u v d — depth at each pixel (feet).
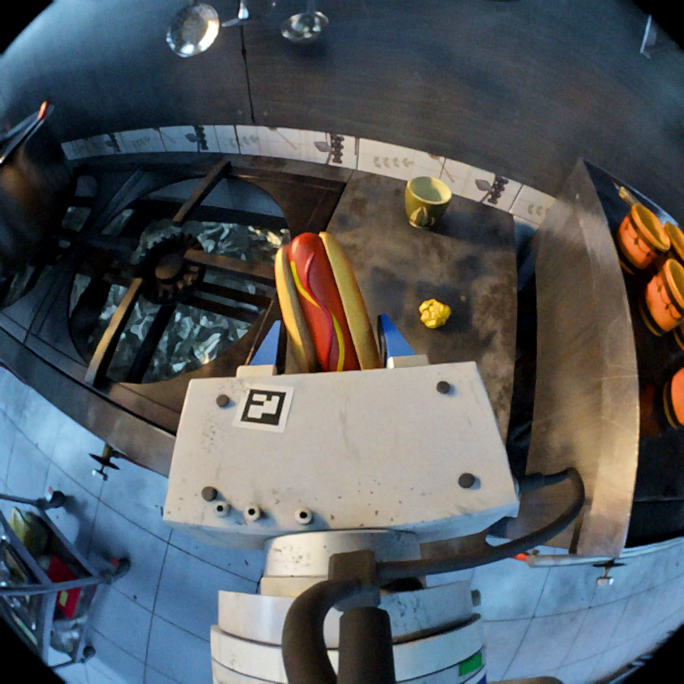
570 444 1.178
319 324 0.614
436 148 2.079
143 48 1.512
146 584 2.547
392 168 2.373
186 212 2.034
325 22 1.223
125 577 2.534
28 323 1.734
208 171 2.364
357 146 2.269
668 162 1.206
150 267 2.142
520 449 2.831
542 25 0.941
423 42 1.367
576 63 1.059
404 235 2.108
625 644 1.713
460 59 1.400
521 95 1.463
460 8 1.064
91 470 3.066
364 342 0.616
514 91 1.459
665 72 0.629
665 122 0.969
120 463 3.162
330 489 0.364
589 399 1.137
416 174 2.357
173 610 2.445
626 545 0.798
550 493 1.187
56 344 1.689
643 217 1.159
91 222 2.155
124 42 1.405
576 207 1.513
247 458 0.393
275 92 1.938
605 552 0.671
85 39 1.221
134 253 2.619
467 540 1.349
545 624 2.369
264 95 1.974
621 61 0.832
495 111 1.648
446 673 0.165
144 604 2.409
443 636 0.196
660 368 1.044
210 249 2.651
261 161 2.424
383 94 1.800
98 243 1.954
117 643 1.986
